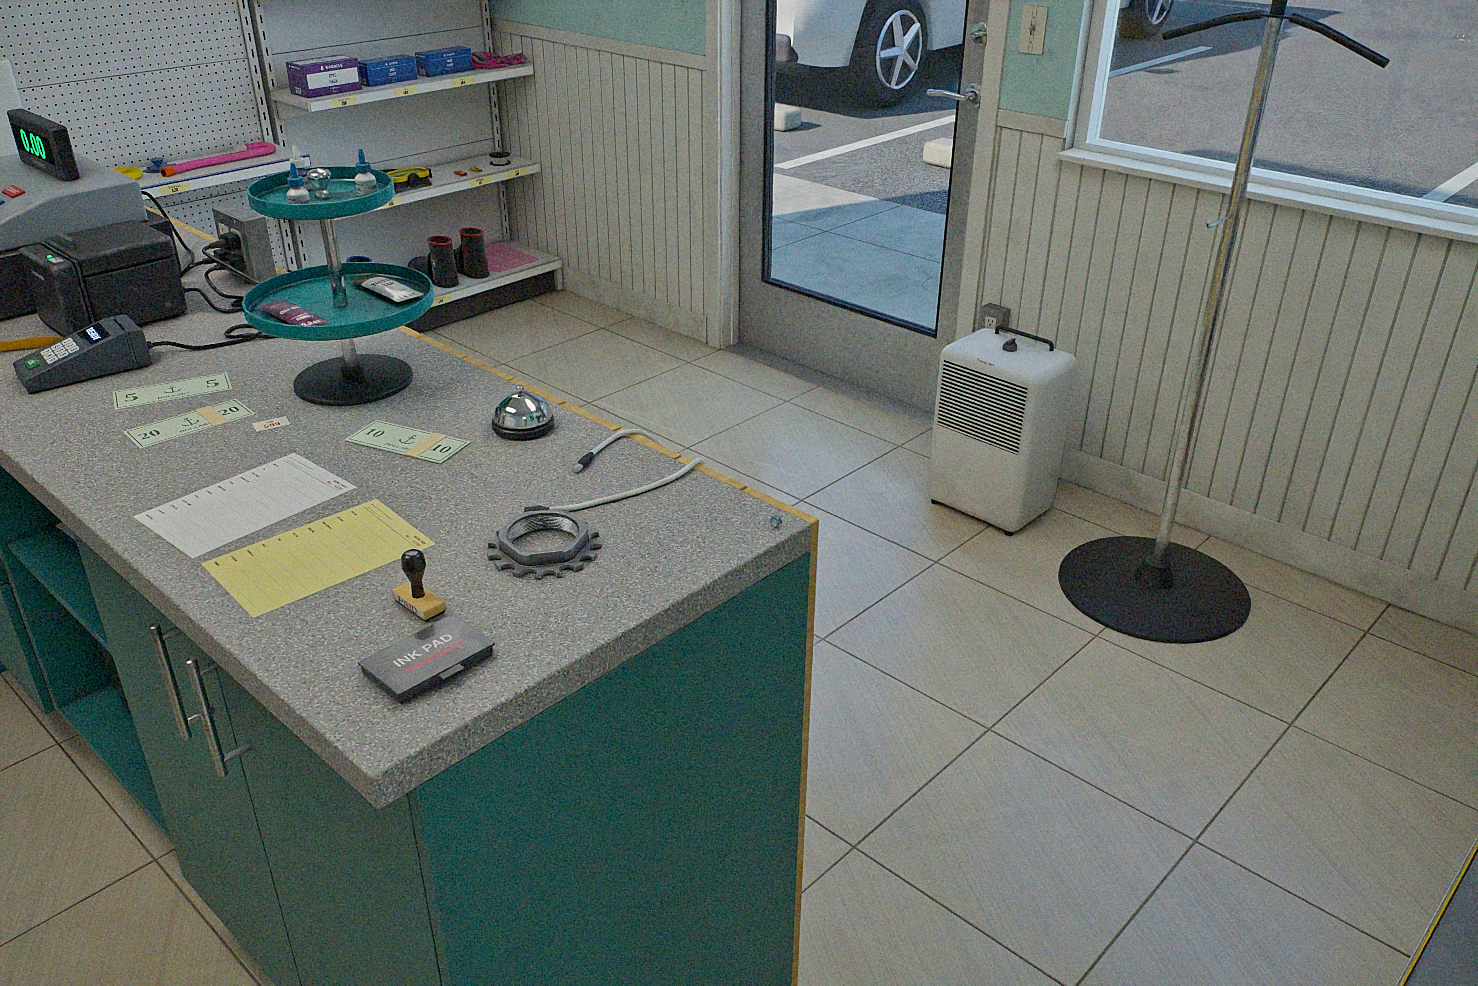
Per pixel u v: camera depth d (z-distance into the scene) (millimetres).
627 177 4316
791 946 1791
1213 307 2603
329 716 1117
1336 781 2400
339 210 1555
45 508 2167
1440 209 2606
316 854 1392
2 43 3391
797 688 1535
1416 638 2817
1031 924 2089
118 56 3621
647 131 4156
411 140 4442
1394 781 2401
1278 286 2853
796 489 3415
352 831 1268
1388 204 2669
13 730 2512
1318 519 2994
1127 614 2863
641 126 4168
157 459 1552
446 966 1216
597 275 4642
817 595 2957
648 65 4038
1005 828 2285
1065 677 2683
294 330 1590
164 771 1786
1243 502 3118
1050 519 3278
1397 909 2121
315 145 4176
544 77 4433
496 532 1392
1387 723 2554
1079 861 2214
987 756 2459
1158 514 3299
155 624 1375
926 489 3419
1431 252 2600
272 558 1349
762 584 1391
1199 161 2952
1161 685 2661
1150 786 2385
